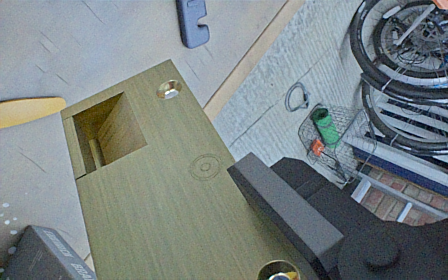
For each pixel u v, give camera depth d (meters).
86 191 0.119
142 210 0.109
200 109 0.129
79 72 0.281
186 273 0.094
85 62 0.282
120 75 0.302
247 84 1.759
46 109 0.271
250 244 0.095
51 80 0.271
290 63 1.903
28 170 0.280
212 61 0.356
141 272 0.097
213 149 0.117
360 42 2.052
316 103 2.149
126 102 0.142
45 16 0.255
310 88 2.071
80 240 0.327
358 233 0.062
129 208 0.111
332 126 2.010
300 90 2.021
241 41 0.371
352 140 2.281
